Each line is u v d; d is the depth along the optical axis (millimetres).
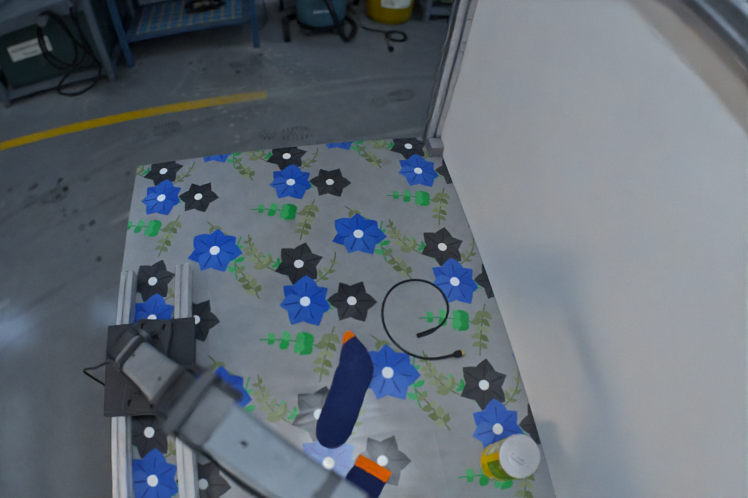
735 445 335
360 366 835
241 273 928
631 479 509
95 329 1561
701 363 393
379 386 820
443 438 773
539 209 717
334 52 2599
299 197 1046
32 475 1234
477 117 905
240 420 415
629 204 496
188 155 2064
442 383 830
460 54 914
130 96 2300
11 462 1243
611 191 528
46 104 2261
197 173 1069
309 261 955
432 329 881
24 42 2008
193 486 669
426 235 1011
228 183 1056
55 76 2288
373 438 767
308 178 1079
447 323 898
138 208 1001
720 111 332
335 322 884
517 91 725
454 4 825
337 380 817
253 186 1056
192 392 410
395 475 734
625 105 471
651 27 395
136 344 612
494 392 825
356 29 2718
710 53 325
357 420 783
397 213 1039
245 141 2132
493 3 740
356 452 752
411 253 983
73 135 2118
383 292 927
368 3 2782
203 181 1056
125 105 2256
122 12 2672
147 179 1051
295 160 1109
